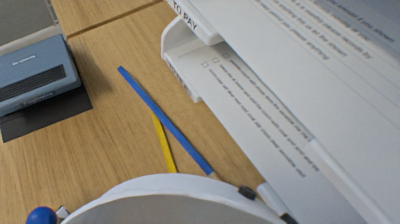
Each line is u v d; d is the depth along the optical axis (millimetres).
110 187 266
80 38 398
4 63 334
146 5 413
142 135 290
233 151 260
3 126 330
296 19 201
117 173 273
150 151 278
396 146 140
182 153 270
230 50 308
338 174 143
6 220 270
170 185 88
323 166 150
